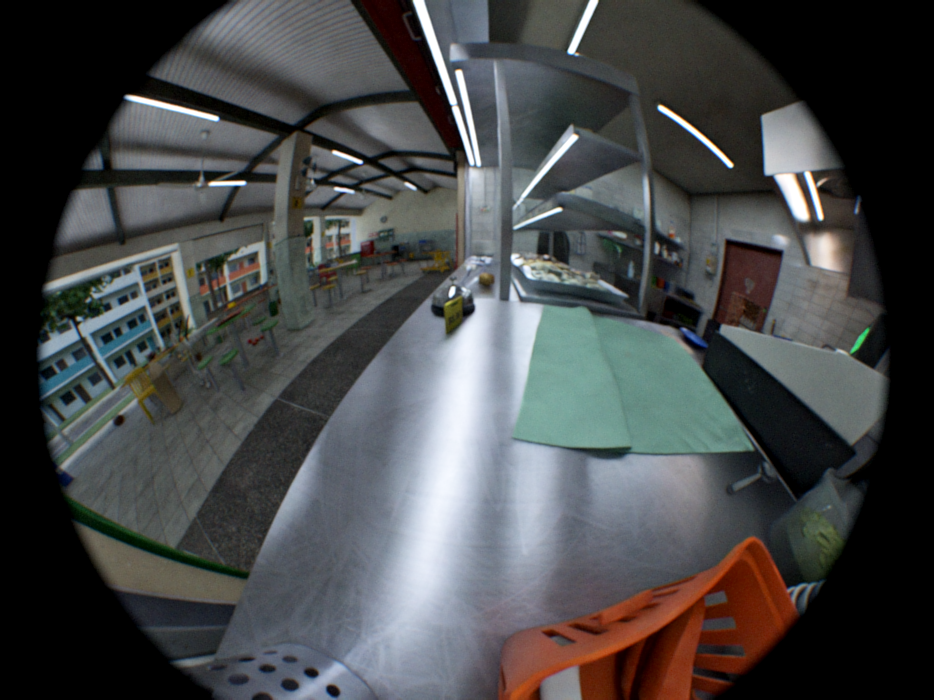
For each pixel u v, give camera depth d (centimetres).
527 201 181.2
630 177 123.7
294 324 258.5
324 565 5.3
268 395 131.5
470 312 39.0
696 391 17.2
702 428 11.4
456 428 17.2
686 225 124.1
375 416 18.0
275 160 139.1
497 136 58.9
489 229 205.6
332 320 285.4
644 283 39.5
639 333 35.5
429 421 17.9
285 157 106.4
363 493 11.2
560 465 13.4
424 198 805.9
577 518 9.2
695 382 19.1
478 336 31.9
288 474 76.1
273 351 203.9
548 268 56.2
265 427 100.5
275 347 184.5
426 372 24.1
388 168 409.4
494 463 14.2
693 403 15.4
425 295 372.7
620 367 24.3
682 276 170.6
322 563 5.4
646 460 11.6
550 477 12.7
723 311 102.2
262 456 78.6
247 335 267.0
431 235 908.4
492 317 38.6
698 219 97.7
